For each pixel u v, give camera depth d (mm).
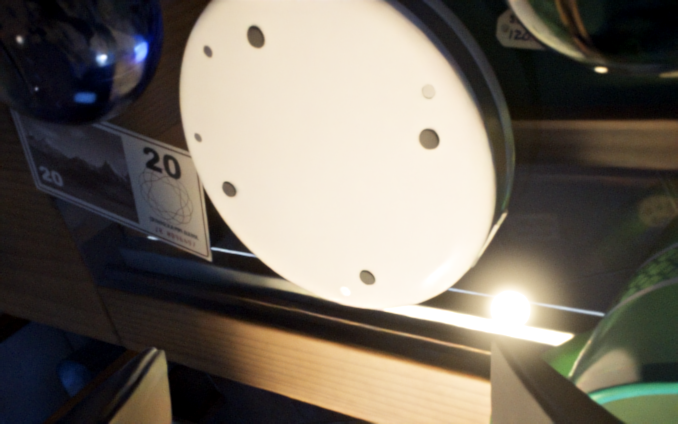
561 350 257
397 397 381
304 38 250
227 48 272
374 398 393
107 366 2140
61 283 516
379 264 293
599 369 170
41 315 565
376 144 259
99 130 387
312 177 285
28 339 2452
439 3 237
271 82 269
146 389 95
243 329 424
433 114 239
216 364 465
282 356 418
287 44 255
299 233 309
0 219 507
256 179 304
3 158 457
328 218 294
